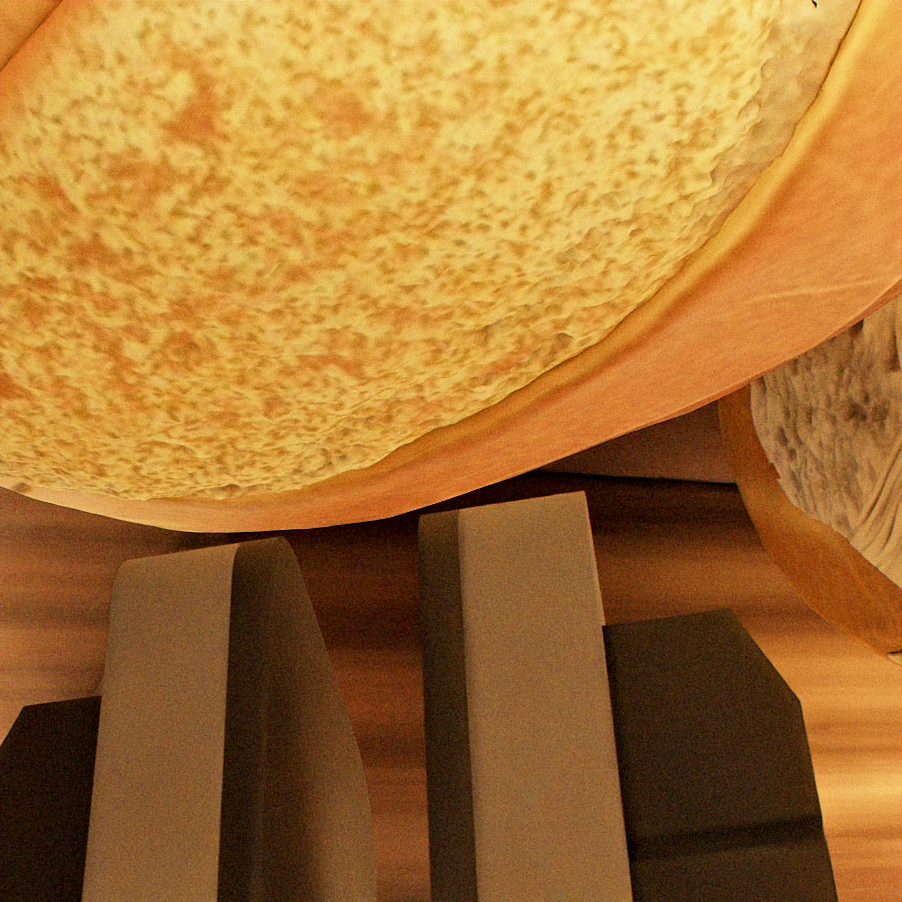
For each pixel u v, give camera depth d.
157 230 0.098
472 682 0.069
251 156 0.093
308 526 0.151
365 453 0.123
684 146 0.093
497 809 0.065
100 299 0.105
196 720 0.071
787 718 0.070
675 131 0.092
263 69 0.089
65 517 0.258
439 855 0.065
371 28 0.086
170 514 0.141
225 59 0.089
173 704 0.072
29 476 0.131
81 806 0.076
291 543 0.244
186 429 0.117
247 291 0.101
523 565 0.072
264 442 0.119
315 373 0.109
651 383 0.121
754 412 0.197
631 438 0.257
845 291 0.114
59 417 0.118
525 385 0.117
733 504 0.270
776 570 0.268
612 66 0.088
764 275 0.107
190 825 0.068
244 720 0.071
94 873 0.068
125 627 0.075
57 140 0.096
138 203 0.098
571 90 0.089
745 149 0.096
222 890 0.066
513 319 0.107
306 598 0.083
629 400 0.124
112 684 0.074
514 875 0.064
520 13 0.085
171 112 0.092
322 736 0.082
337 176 0.094
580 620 0.070
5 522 0.257
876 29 0.089
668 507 0.266
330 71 0.088
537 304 0.105
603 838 0.064
